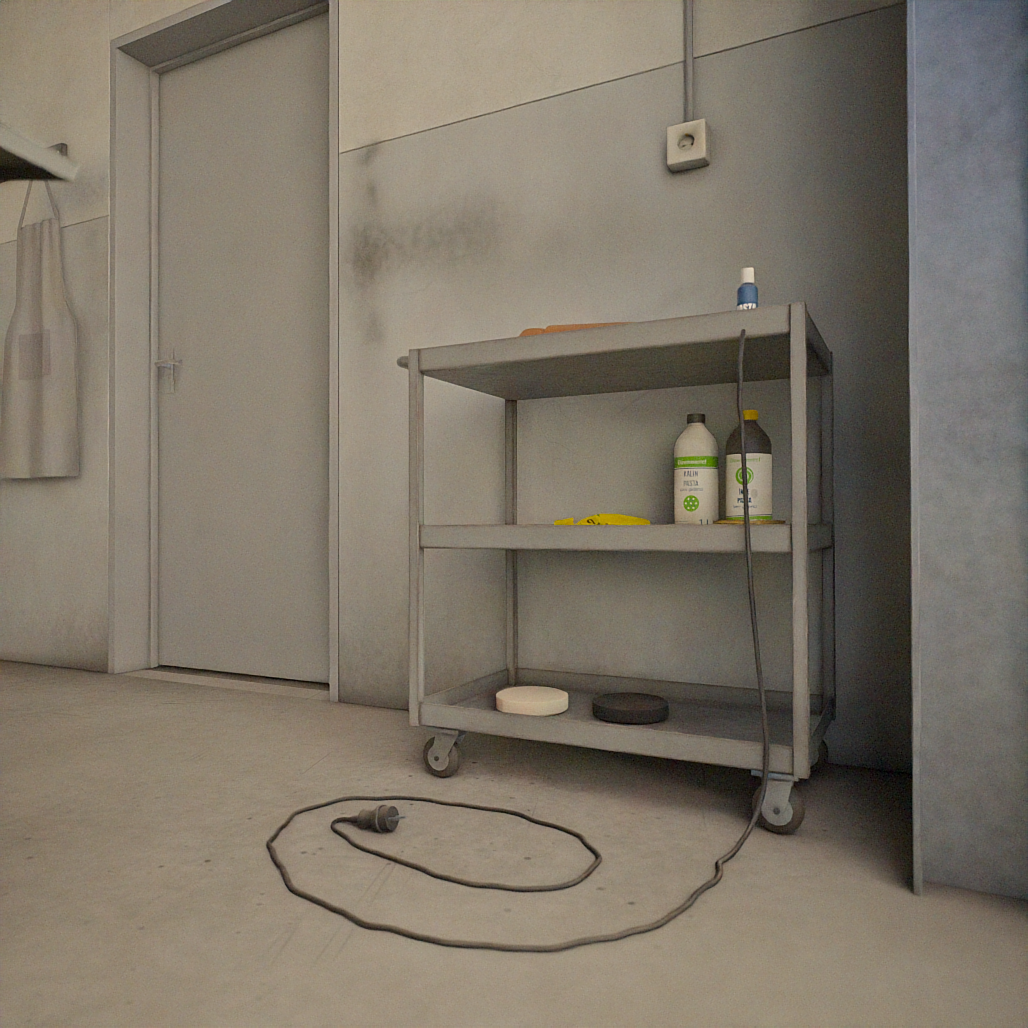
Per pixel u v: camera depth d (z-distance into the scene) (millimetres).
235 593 2585
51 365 2664
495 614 1973
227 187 2617
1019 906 1017
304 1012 801
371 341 2151
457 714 1490
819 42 1642
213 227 2644
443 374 1562
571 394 1810
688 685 1705
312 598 2439
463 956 903
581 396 1874
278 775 1554
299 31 2483
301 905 1025
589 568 1861
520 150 1952
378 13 2150
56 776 1552
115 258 2627
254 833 1264
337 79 2212
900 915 995
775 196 1679
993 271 1057
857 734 1598
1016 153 1047
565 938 942
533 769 1588
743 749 1253
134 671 2655
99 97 2670
